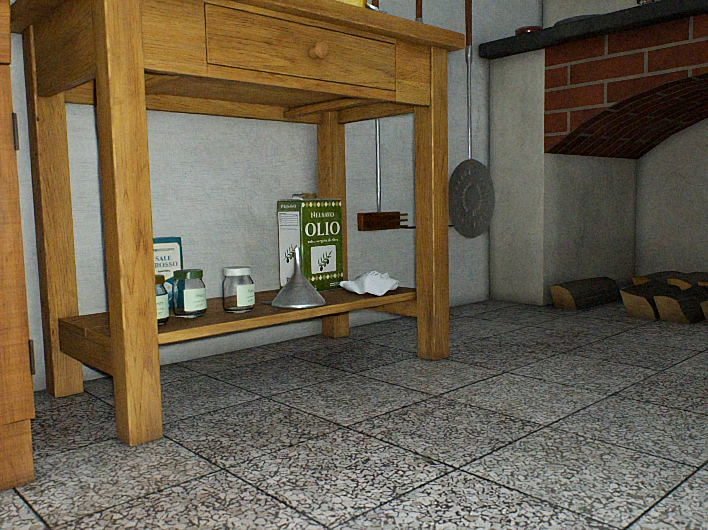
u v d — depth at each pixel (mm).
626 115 2243
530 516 798
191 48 1092
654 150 2753
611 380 1380
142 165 1039
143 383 1062
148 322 1062
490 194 2325
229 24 1140
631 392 1291
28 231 1364
